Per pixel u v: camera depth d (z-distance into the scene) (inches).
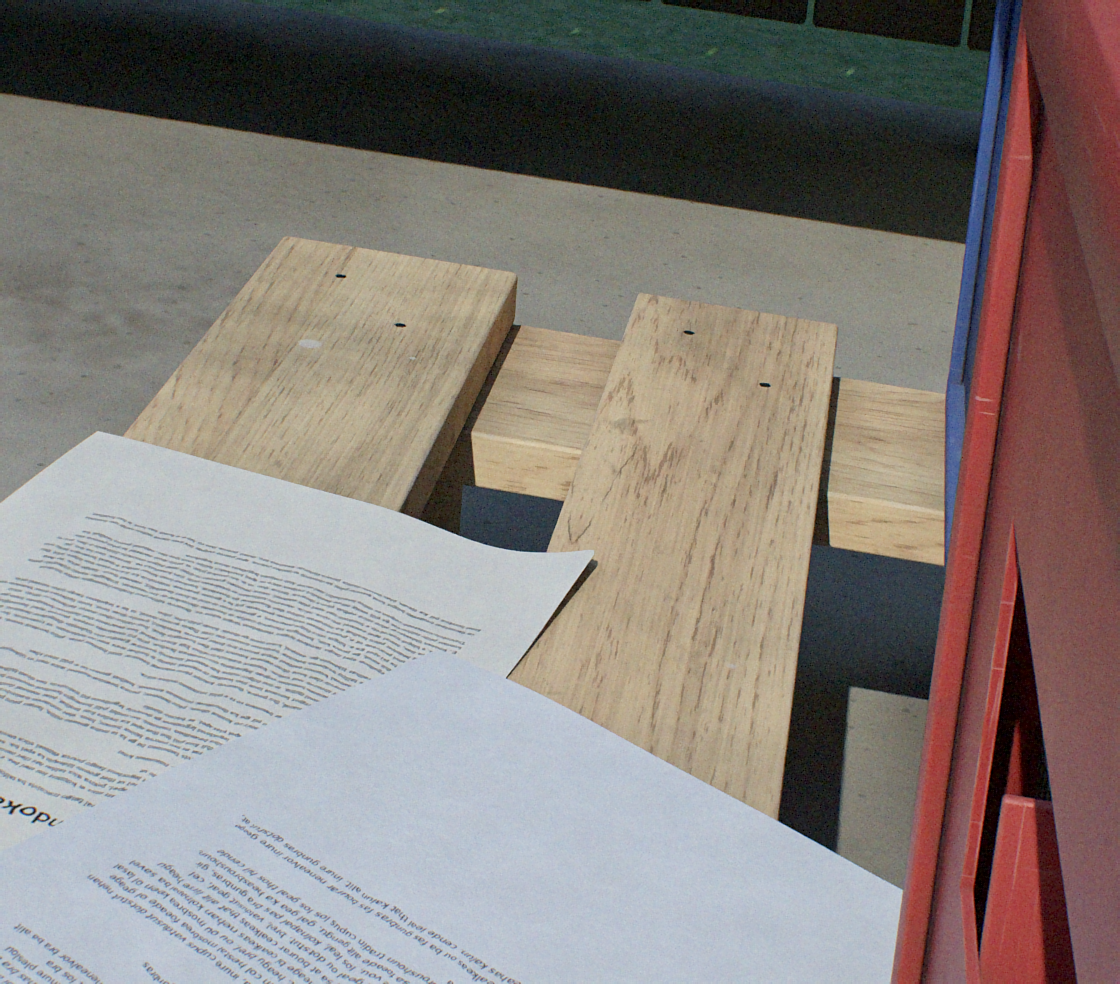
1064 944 20.51
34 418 55.14
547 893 28.36
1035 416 19.77
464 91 83.58
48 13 86.89
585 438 43.29
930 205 77.47
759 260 70.73
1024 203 21.68
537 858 28.99
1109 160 14.93
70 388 56.90
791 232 73.42
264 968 26.52
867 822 43.32
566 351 47.02
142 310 61.87
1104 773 14.37
